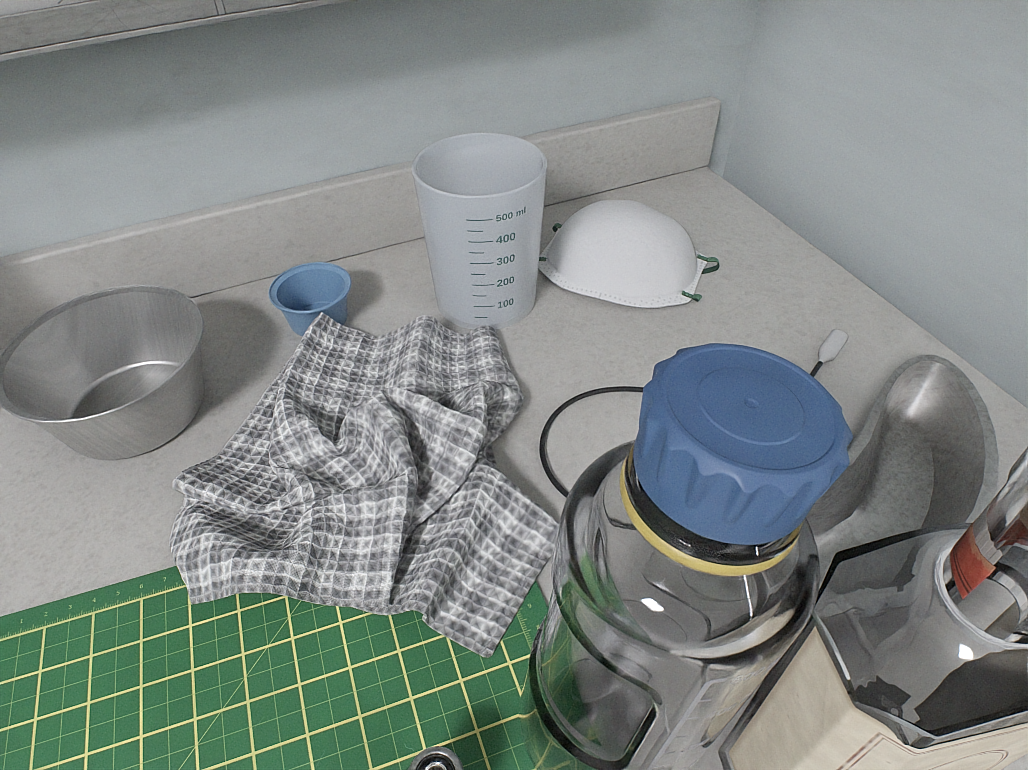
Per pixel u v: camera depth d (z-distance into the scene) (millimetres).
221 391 487
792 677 229
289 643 352
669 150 672
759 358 191
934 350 506
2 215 476
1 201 470
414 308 549
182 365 419
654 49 609
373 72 522
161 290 476
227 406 476
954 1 459
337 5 480
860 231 598
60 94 444
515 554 384
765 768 260
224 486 404
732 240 611
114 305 479
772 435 169
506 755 313
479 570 377
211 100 486
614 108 633
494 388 437
